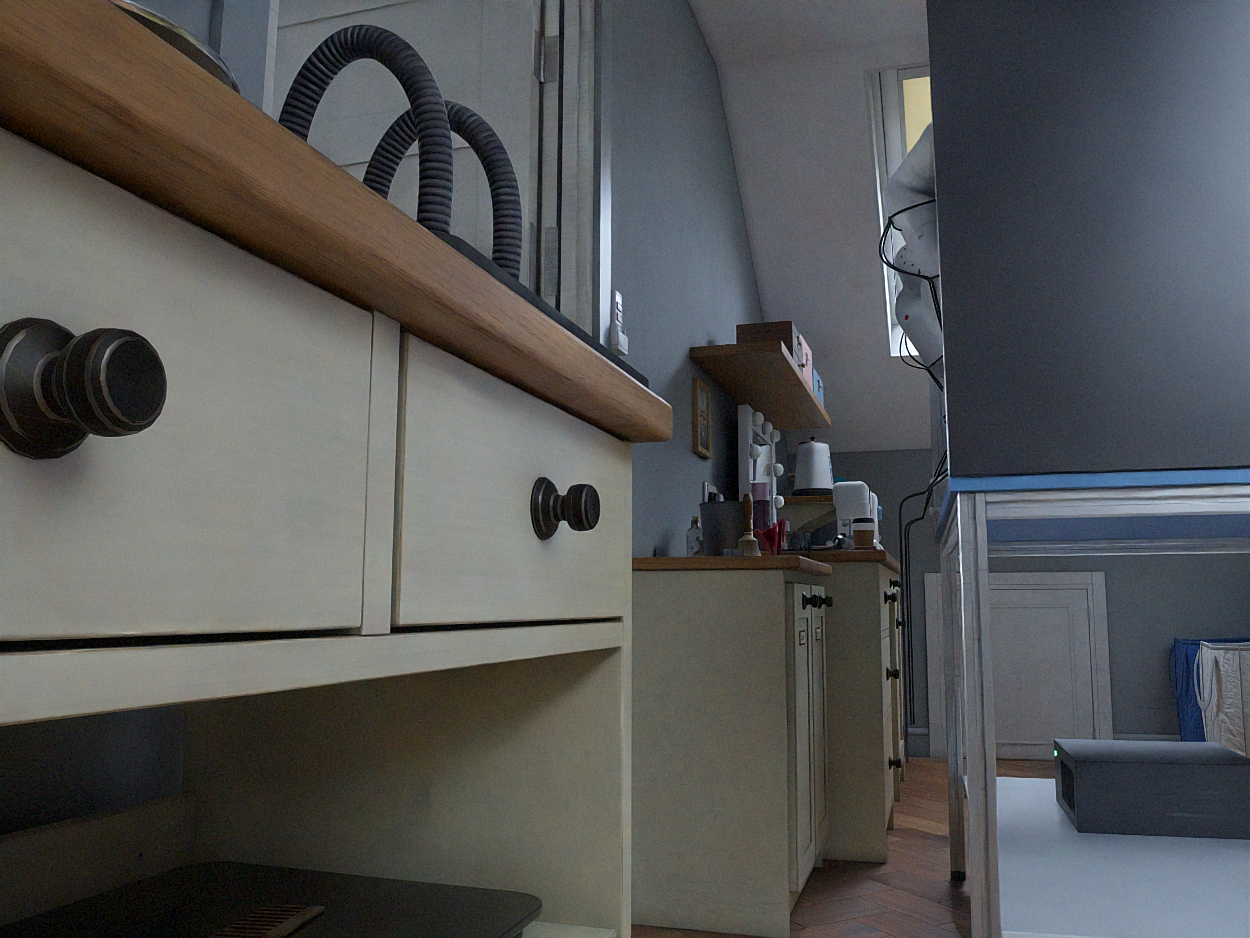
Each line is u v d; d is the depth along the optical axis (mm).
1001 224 1293
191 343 310
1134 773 1698
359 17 2119
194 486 309
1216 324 1205
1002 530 1962
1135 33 1276
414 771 759
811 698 2143
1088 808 1711
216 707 820
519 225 755
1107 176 1263
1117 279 1244
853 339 3897
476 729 748
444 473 467
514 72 1980
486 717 747
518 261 754
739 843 1905
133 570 283
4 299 246
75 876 693
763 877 1884
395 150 786
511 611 533
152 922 622
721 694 1953
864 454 4304
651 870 1949
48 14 227
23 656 250
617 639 710
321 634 406
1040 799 2008
